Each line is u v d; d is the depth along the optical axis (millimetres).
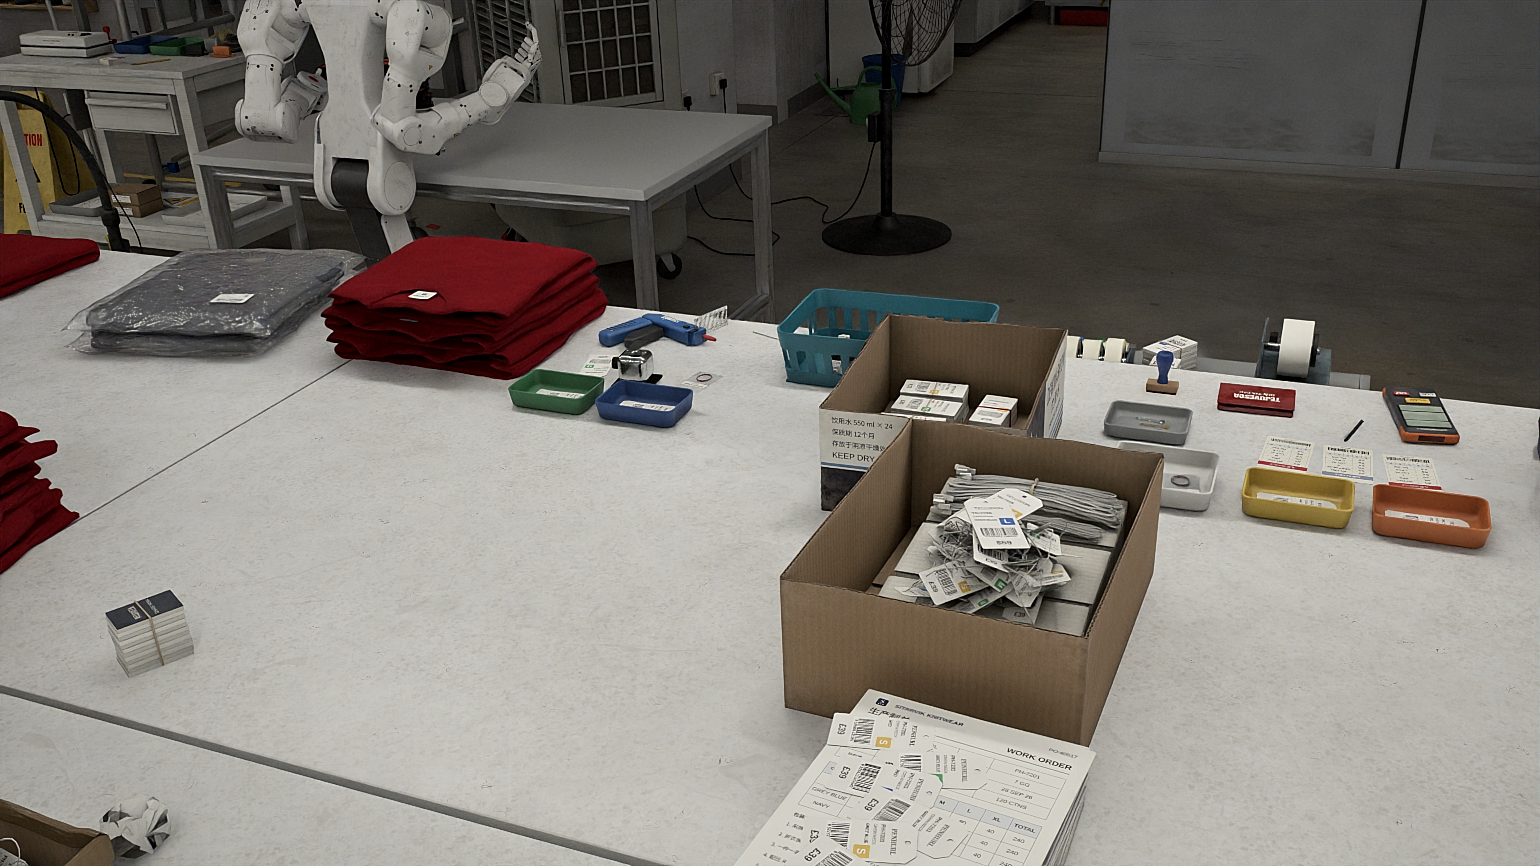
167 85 4982
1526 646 1401
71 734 1363
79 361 2272
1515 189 5904
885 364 1939
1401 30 5849
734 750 1301
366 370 2189
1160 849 1161
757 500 1747
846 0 7870
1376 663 1385
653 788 1257
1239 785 1229
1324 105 6086
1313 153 6186
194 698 1410
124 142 7753
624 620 1509
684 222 5146
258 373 2195
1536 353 4317
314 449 1933
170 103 5015
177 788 1283
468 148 3999
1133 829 1184
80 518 1778
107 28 5532
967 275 5182
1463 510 1632
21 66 5202
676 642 1467
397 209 3614
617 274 5351
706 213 5975
